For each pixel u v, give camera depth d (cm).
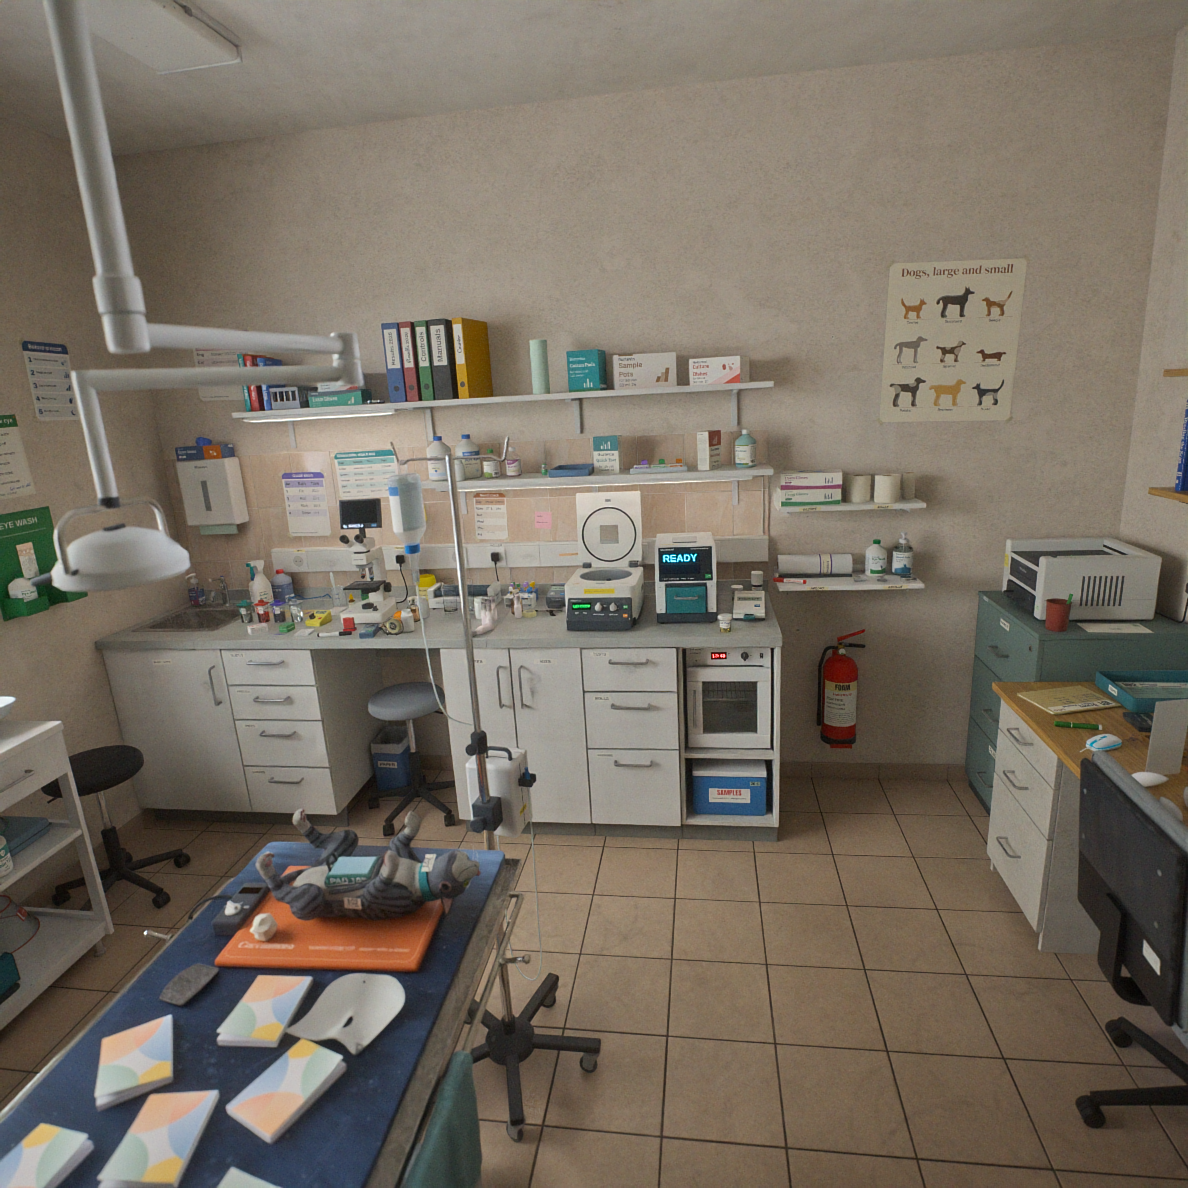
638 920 255.6
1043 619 263.2
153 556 112.6
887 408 297.0
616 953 240.9
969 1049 198.3
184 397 338.3
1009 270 278.2
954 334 286.6
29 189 277.9
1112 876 162.4
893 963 229.7
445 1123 110.4
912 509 305.8
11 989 221.1
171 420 342.2
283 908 152.3
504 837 309.2
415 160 298.1
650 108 281.4
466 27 225.6
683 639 269.5
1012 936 237.7
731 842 296.9
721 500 315.2
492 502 329.3
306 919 143.9
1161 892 142.7
